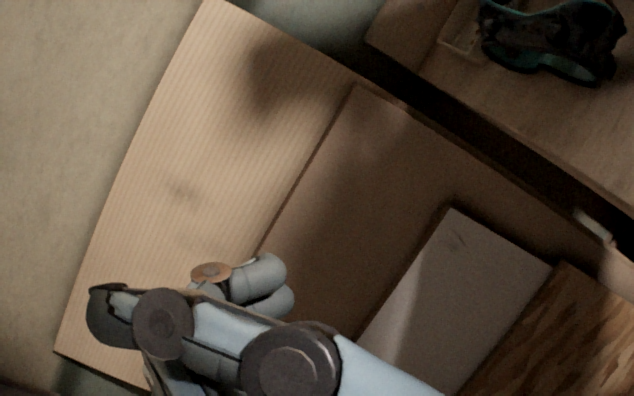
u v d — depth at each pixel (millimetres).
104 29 534
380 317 702
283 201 653
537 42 416
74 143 584
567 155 436
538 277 724
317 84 602
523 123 495
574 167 426
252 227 660
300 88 601
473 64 587
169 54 576
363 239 671
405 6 625
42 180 589
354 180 637
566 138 443
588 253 748
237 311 126
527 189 703
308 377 108
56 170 590
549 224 712
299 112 612
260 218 657
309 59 589
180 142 603
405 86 702
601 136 409
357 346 118
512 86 523
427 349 740
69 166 594
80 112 569
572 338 777
